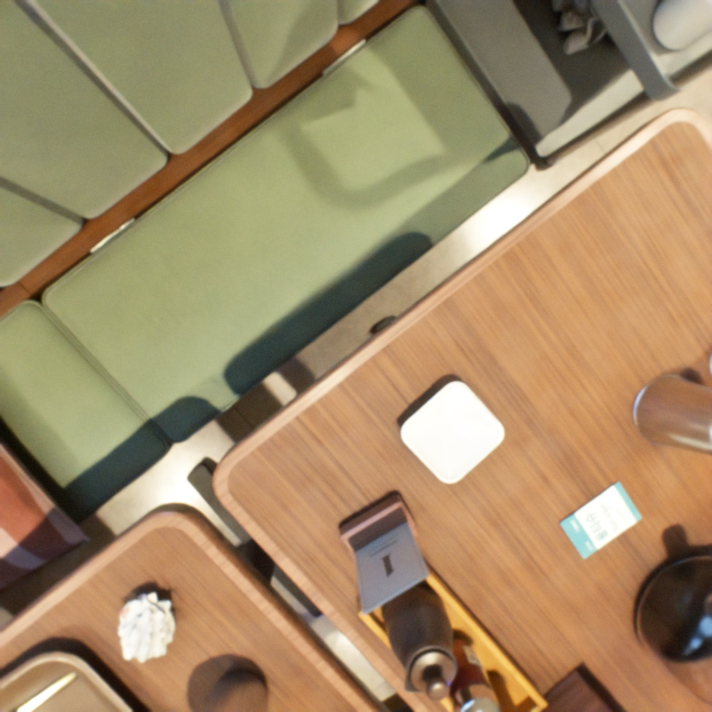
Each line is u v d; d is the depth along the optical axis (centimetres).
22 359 63.8
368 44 65.3
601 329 42.7
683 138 41.5
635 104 69.3
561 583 45.2
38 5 34.1
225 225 64.8
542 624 45.5
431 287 114.4
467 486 43.0
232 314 66.5
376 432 41.5
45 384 64.5
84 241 64.1
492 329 41.6
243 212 64.9
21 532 58.4
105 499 68.4
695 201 42.3
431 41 65.4
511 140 68.5
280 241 66.0
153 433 67.9
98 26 37.2
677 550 46.2
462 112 66.9
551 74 96.5
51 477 66.2
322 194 66.2
